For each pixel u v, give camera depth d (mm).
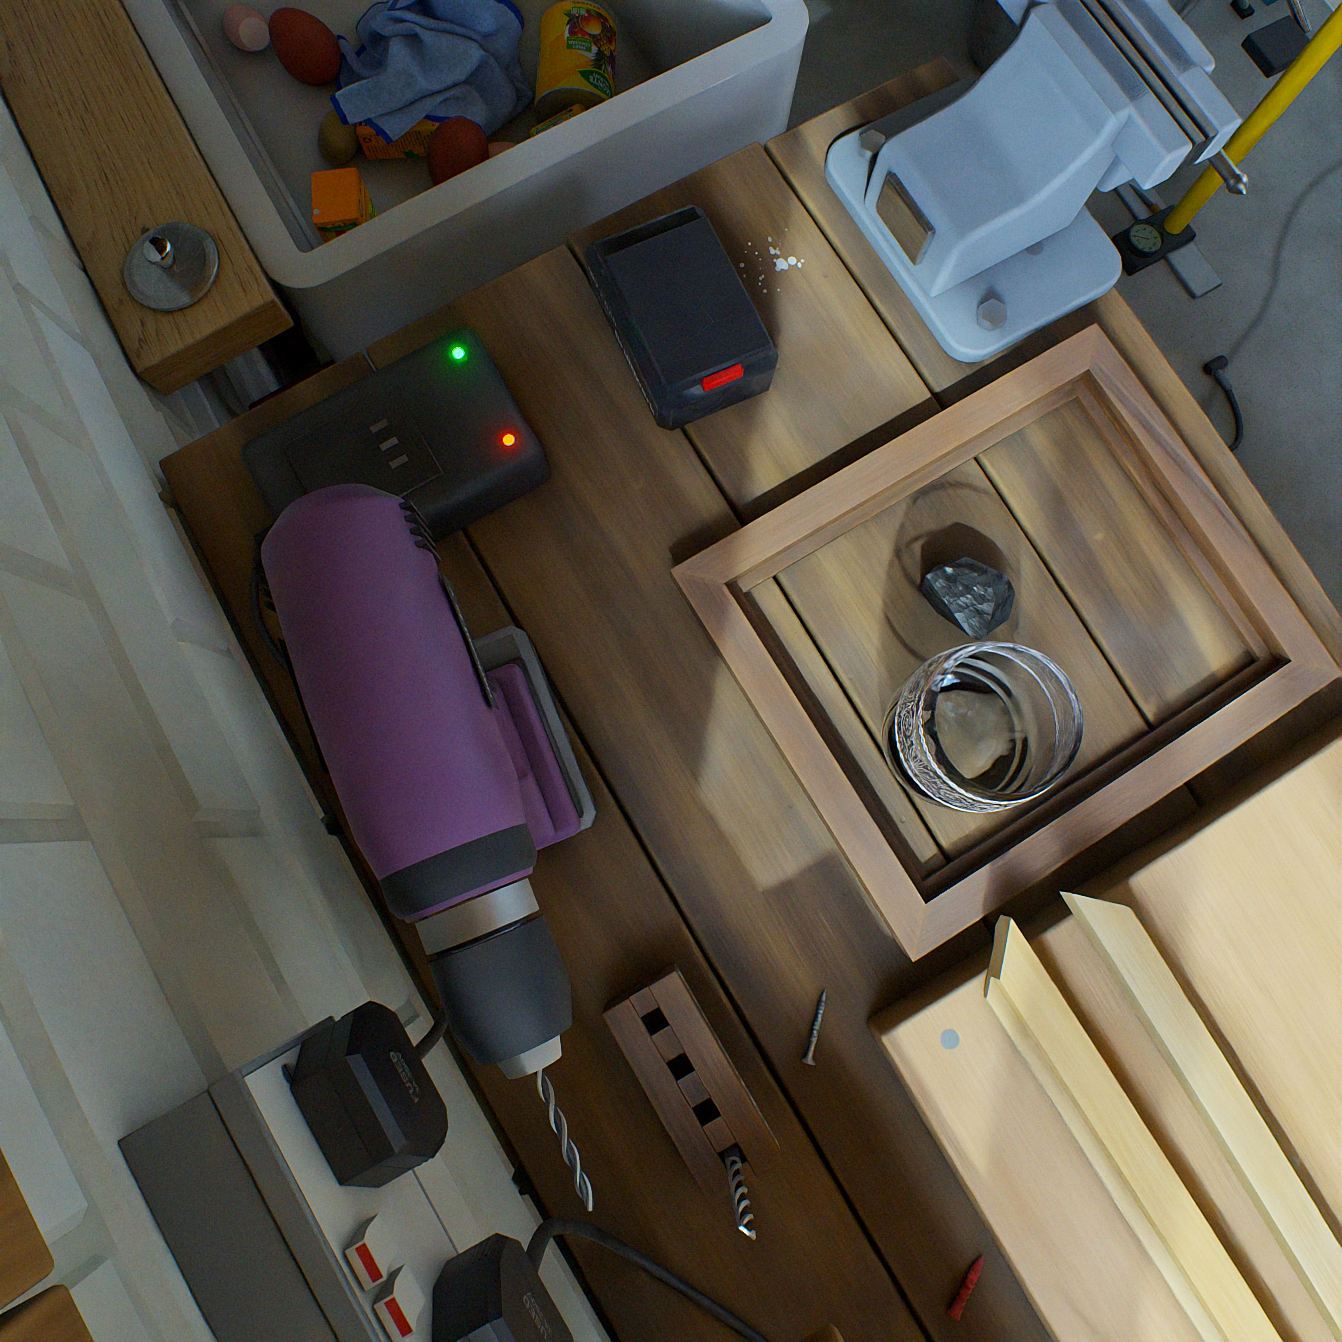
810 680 547
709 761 539
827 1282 495
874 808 528
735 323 525
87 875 291
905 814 535
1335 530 1496
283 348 1541
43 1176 208
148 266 639
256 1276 232
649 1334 491
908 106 590
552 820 465
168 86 682
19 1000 236
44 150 663
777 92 729
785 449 568
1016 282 571
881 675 547
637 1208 501
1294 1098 472
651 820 534
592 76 864
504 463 520
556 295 584
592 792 536
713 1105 500
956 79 610
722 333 524
